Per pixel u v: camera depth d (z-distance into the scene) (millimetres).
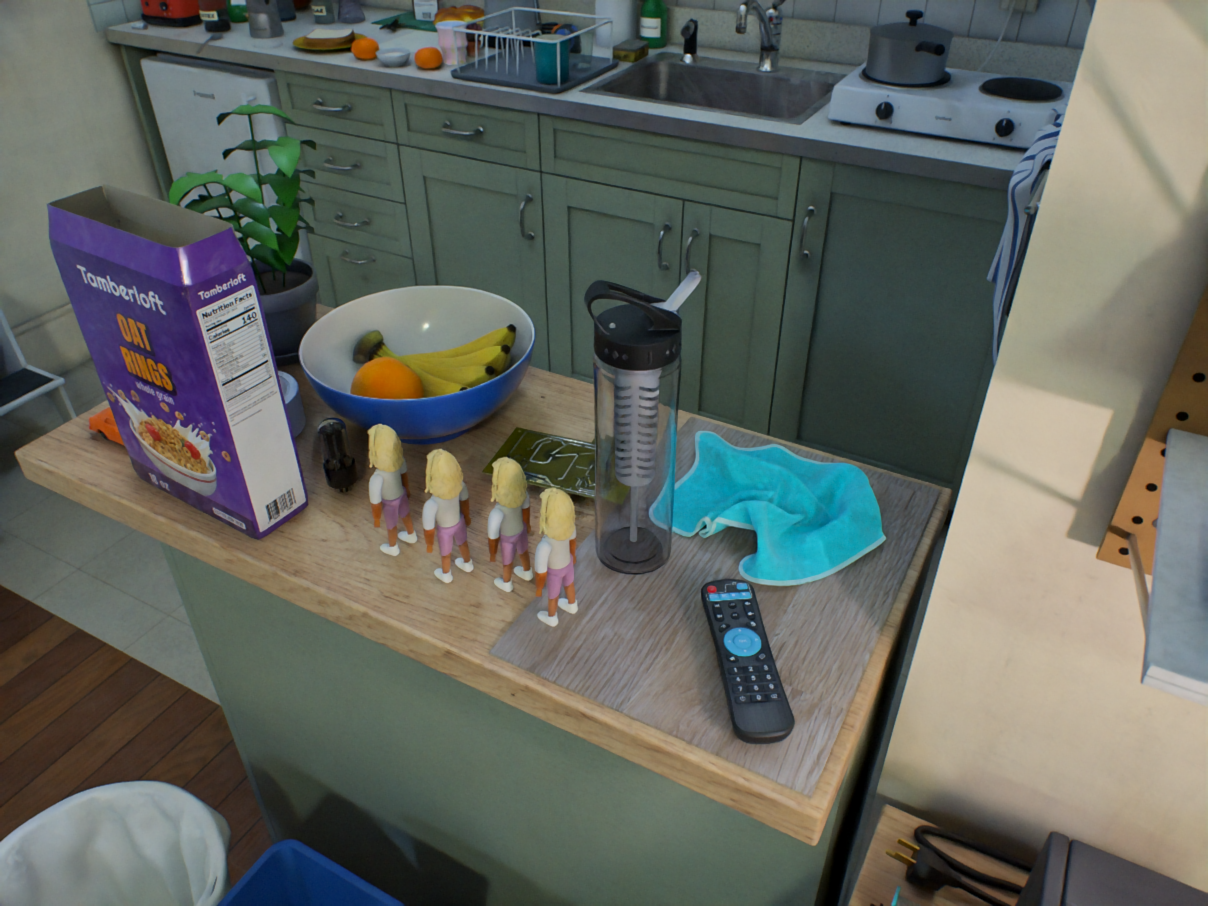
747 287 2145
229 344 778
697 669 750
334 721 1194
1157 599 418
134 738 1786
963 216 1827
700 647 769
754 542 874
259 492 860
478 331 1097
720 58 2387
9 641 1988
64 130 2695
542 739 966
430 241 2544
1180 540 450
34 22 2540
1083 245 523
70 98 2684
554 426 1035
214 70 2592
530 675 748
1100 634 646
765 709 696
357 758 1218
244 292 775
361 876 1439
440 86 2224
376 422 923
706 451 949
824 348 2128
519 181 2295
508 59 2368
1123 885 556
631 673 747
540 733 962
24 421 2668
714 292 2195
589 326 2434
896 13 2237
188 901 1261
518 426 1036
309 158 2616
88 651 1965
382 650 1035
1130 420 560
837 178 1902
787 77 2227
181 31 2657
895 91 1860
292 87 2510
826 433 2245
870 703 745
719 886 945
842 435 2226
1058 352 560
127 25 2724
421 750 1115
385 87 2309
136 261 750
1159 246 504
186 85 2659
